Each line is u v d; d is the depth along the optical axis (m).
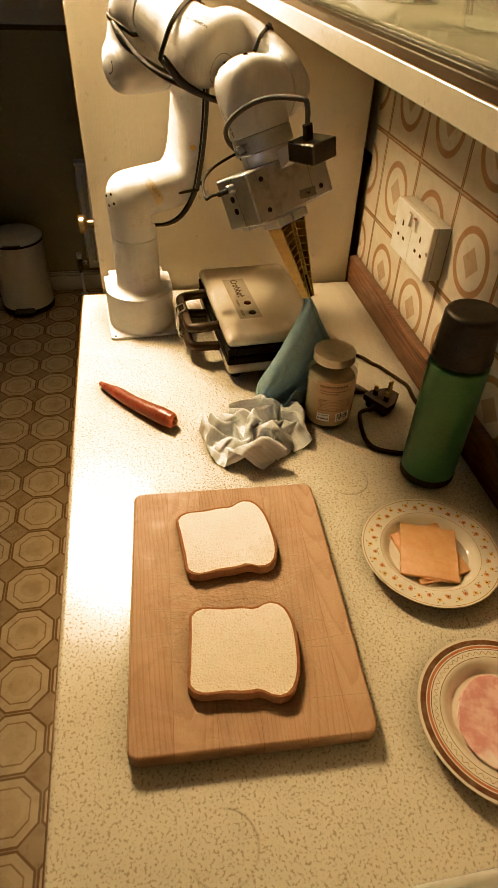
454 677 0.625
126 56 0.834
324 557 0.731
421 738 0.591
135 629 0.648
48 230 2.982
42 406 2.421
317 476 0.867
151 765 0.559
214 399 0.999
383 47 0.407
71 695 0.612
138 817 0.531
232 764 0.567
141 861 0.506
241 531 0.741
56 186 2.857
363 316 1.229
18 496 2.043
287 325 1.016
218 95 0.739
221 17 0.746
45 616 1.697
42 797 1.349
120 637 0.663
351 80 1.097
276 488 0.818
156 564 0.715
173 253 1.250
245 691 0.587
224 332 1.004
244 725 0.575
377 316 1.188
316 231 1.274
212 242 1.250
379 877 0.503
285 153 0.741
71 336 2.831
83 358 1.078
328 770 0.565
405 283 1.085
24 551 1.868
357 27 0.451
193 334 1.153
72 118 2.685
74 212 2.949
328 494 0.840
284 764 0.568
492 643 0.653
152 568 0.710
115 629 0.670
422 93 0.358
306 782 0.557
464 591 0.704
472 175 0.840
